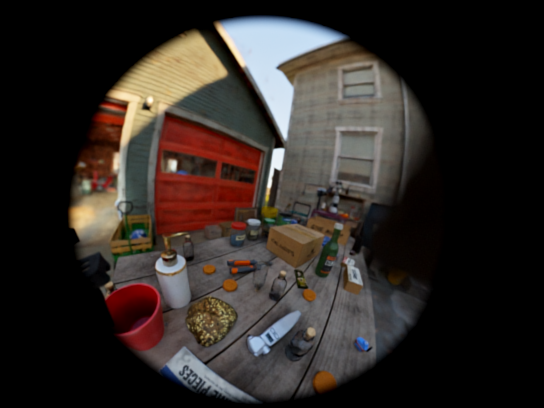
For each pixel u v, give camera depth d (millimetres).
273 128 3070
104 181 3463
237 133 2312
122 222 1055
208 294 273
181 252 419
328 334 189
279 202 3699
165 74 977
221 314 196
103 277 70
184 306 215
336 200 1957
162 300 206
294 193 3351
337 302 287
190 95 1394
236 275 374
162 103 1138
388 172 1773
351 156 2287
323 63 2167
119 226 905
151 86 932
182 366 84
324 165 2729
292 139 3266
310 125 2845
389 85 1320
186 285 222
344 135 2391
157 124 1213
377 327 647
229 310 215
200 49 1089
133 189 1237
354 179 2645
